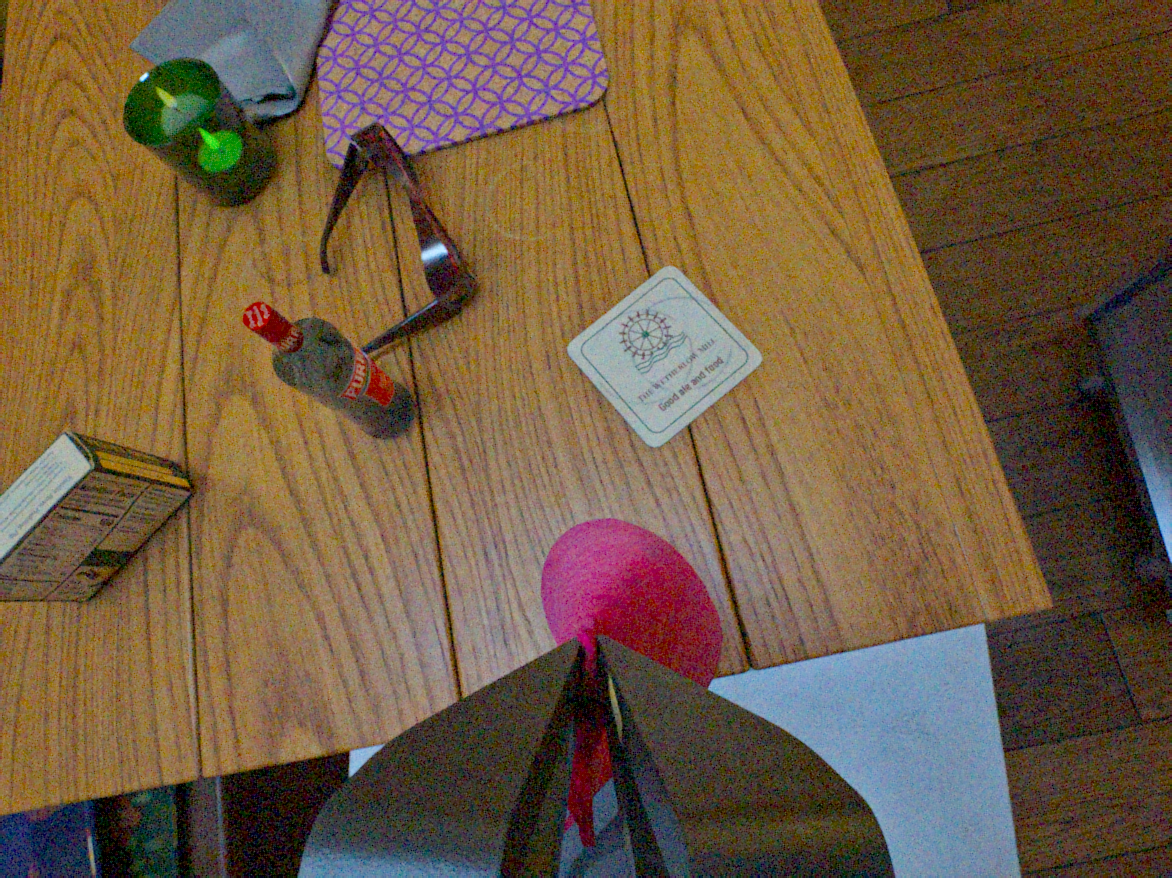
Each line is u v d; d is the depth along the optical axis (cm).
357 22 54.7
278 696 42.2
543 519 42.7
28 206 55.5
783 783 7.1
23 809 42.7
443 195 49.8
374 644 42.2
